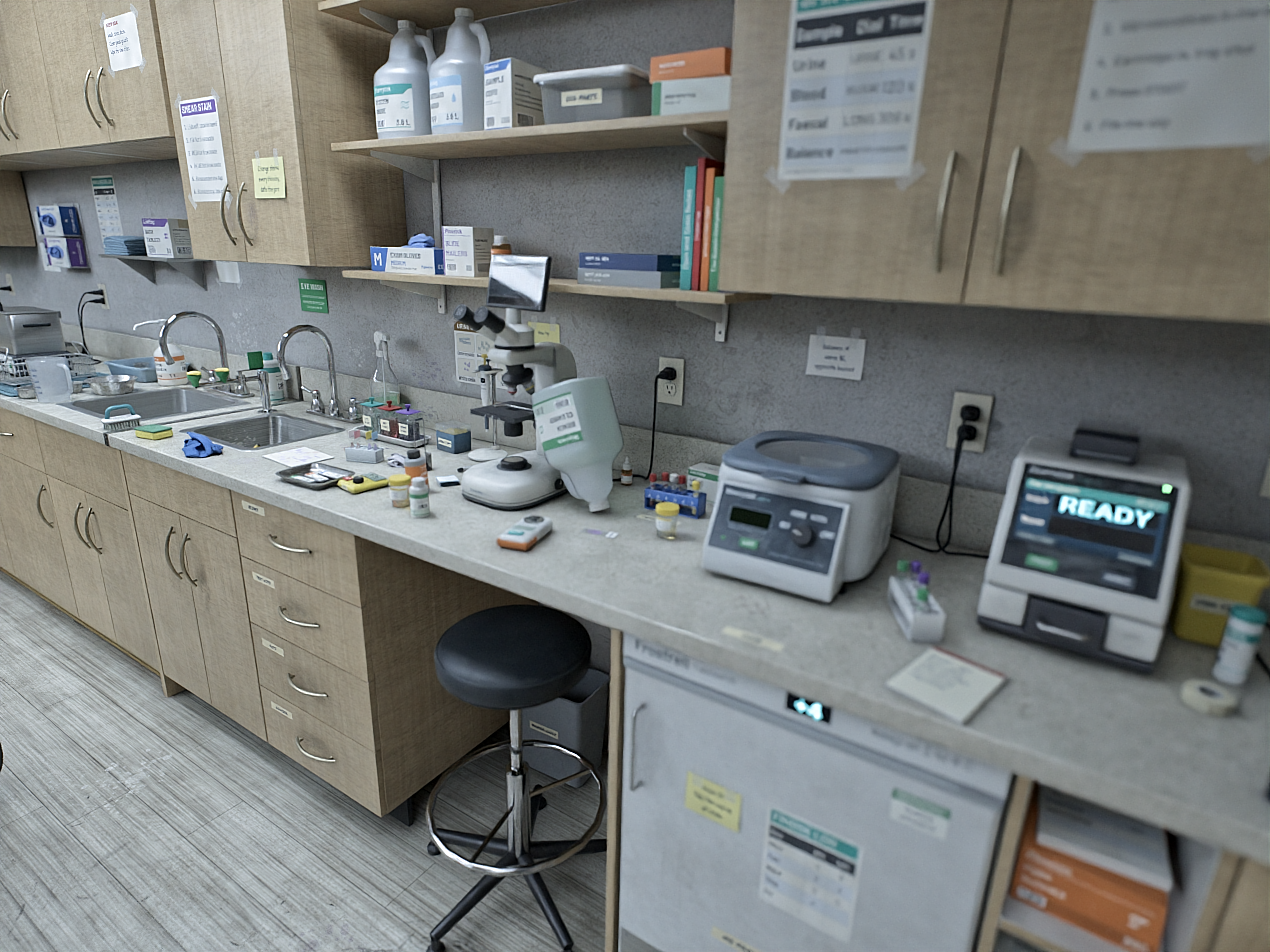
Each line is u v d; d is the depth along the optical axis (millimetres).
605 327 1805
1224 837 753
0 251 3816
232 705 2092
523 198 1850
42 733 2168
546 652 1458
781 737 1070
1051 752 841
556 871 1741
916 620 1063
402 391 2261
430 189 2019
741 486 1259
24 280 3732
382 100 1757
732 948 1228
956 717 889
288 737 1943
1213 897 811
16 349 2793
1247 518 1191
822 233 1138
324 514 1543
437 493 1656
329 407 2333
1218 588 1056
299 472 1763
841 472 1210
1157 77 875
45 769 2023
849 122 1077
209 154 1999
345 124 1883
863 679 976
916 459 1463
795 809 1087
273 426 2343
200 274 2763
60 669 2489
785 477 1192
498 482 1555
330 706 1777
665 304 1696
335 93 1844
